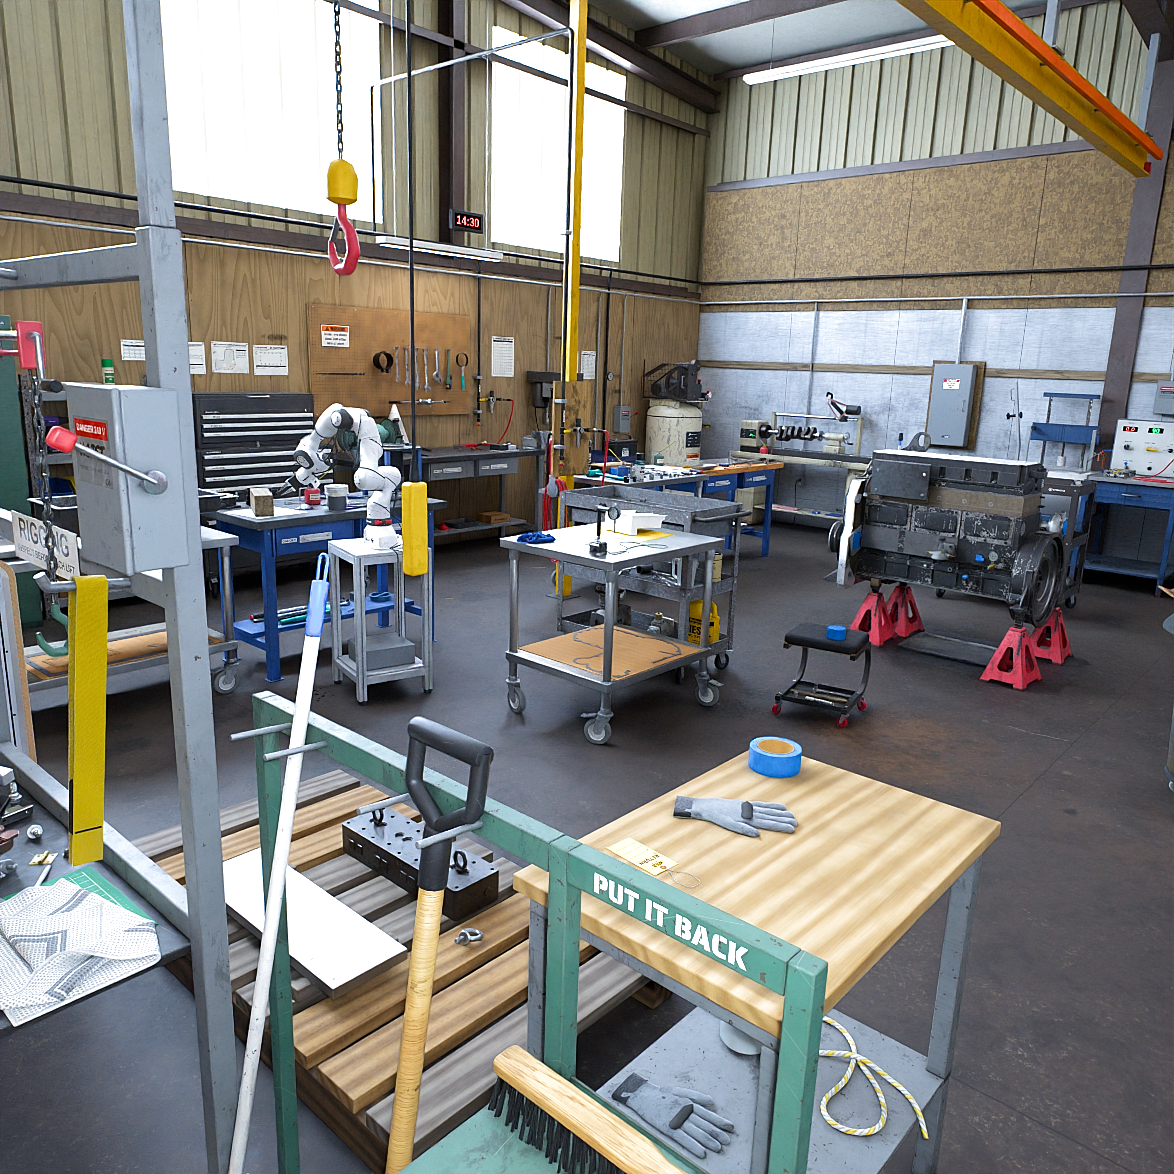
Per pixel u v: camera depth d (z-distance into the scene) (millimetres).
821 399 9954
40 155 5768
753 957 914
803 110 9801
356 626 4460
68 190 5693
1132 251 7826
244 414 6475
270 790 1560
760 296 10237
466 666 5175
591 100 9183
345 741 1361
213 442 6353
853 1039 2009
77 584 1548
